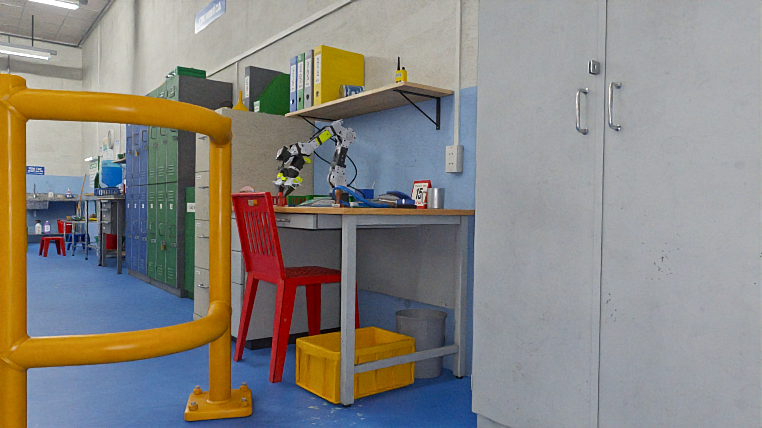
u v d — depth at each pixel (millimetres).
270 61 4050
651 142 1339
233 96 4613
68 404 2025
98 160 9038
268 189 3338
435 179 2617
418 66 2718
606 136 1433
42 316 3599
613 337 1416
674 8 1296
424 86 2406
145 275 5261
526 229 1638
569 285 1520
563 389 1535
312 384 2186
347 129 2785
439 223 2305
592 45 1466
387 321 2914
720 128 1216
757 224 1159
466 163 2455
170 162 4518
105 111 1415
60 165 10597
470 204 2434
